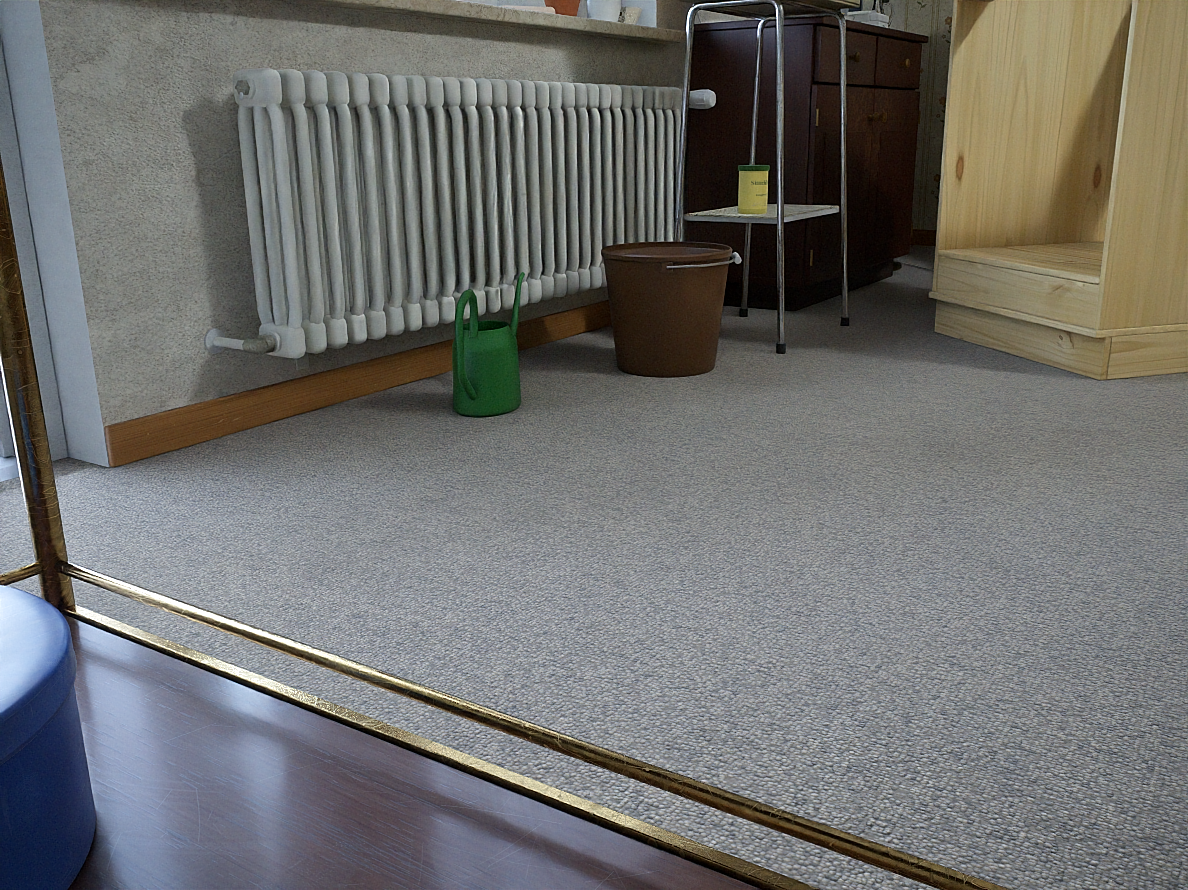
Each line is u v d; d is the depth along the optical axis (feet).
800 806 2.788
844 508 4.953
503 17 7.539
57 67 5.193
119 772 1.599
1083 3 8.649
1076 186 9.091
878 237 11.390
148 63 5.587
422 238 7.503
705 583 4.160
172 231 5.846
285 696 1.800
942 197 8.748
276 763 1.616
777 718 3.204
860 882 2.505
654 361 7.563
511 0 8.957
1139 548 4.439
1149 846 2.615
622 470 5.551
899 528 4.698
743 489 5.233
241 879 1.365
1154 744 3.042
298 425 6.497
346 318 6.467
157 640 2.000
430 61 7.319
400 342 7.467
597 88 8.194
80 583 4.246
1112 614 3.848
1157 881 2.494
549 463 5.685
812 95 9.562
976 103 8.609
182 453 5.960
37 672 1.301
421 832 1.452
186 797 1.536
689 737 3.111
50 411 5.788
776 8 7.766
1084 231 9.236
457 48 7.524
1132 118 6.848
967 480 5.316
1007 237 9.027
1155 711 3.212
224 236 6.131
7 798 1.226
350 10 6.668
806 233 9.907
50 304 5.653
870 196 11.053
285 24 6.274
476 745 3.086
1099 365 7.317
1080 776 2.898
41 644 1.371
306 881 1.360
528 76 8.230
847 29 9.959
